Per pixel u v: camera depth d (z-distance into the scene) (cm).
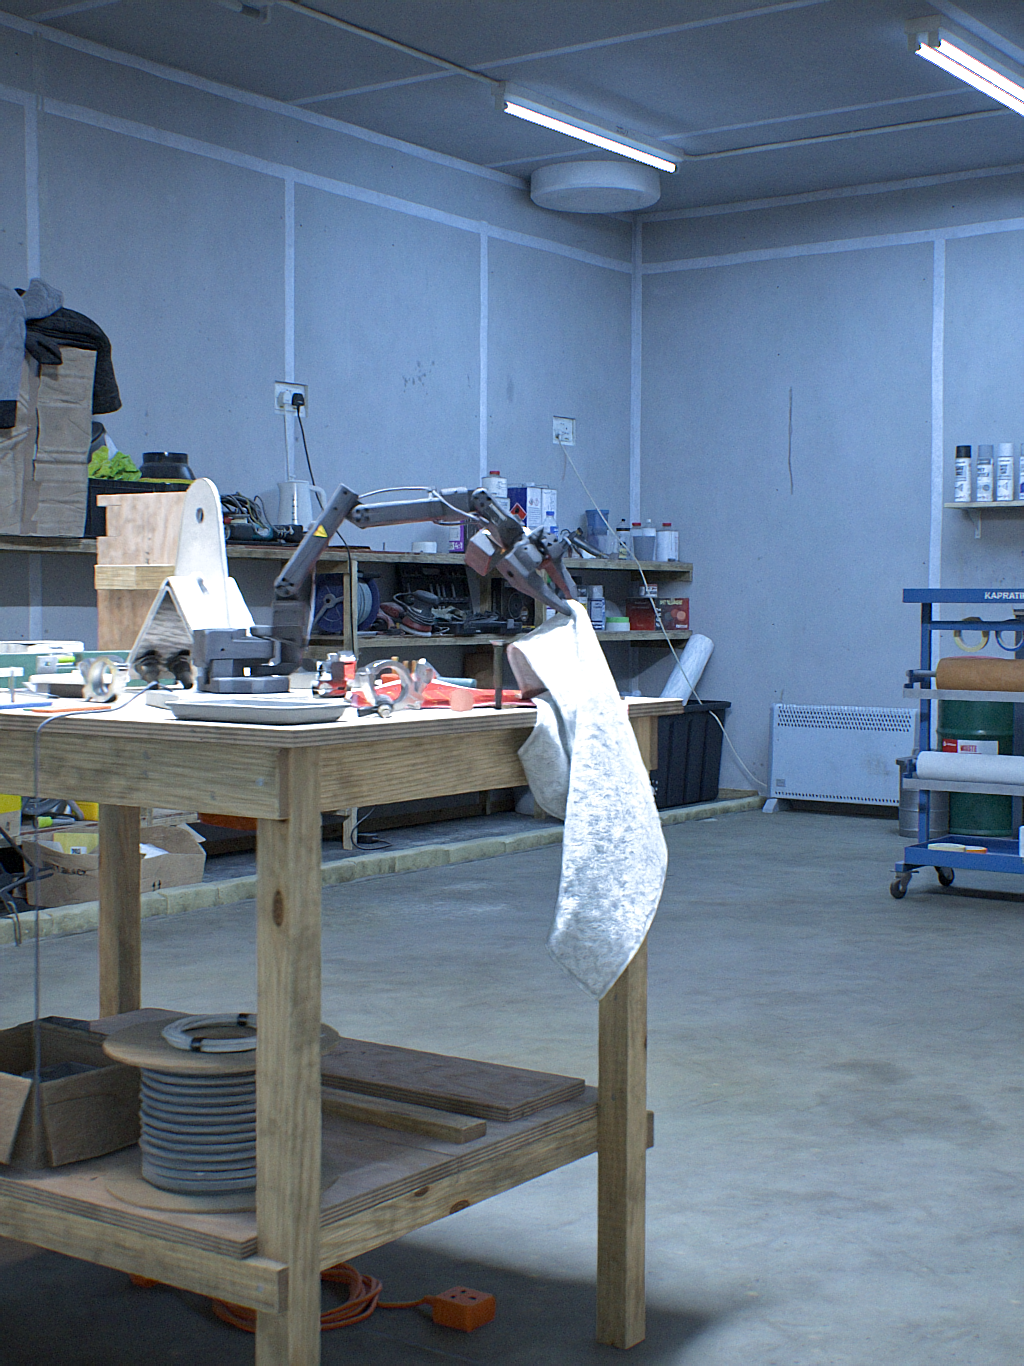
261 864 184.1
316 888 185.0
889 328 817.5
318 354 709.4
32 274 597.8
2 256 588.7
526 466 821.6
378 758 194.1
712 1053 388.6
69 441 560.7
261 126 681.2
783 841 733.0
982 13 584.2
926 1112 344.8
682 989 452.4
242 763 182.6
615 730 213.1
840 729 819.2
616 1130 234.7
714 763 854.9
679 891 605.2
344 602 681.3
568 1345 236.2
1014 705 720.3
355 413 727.7
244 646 211.5
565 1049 391.4
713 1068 376.2
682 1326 242.6
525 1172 223.7
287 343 695.3
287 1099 183.1
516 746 214.1
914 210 809.4
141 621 280.9
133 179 631.9
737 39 611.6
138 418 636.5
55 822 571.7
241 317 675.4
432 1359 231.7
